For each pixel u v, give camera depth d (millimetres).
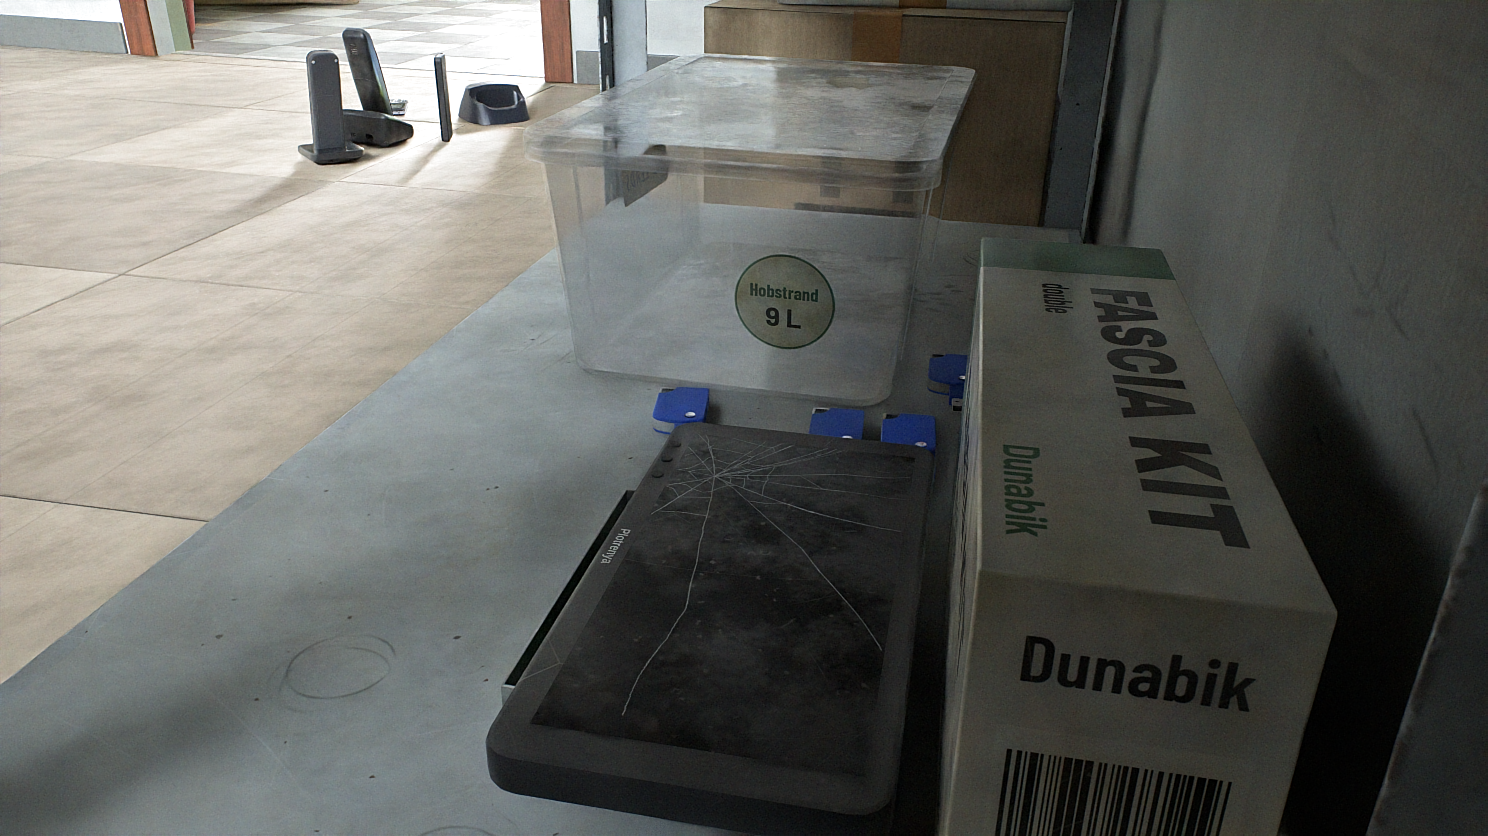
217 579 494
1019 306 414
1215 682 255
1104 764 270
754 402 670
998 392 344
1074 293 428
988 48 1113
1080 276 447
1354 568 368
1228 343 569
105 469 873
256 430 938
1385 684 335
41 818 371
